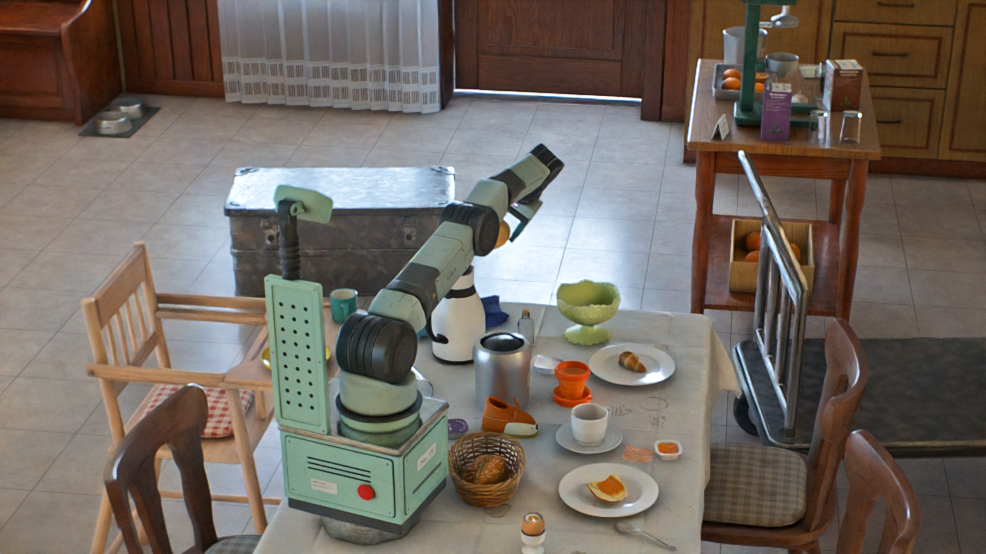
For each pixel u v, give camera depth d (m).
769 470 3.836
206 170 6.896
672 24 7.373
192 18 7.604
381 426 2.928
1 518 4.451
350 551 3.018
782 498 3.725
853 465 3.335
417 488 2.983
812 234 5.543
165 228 6.316
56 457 4.748
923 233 6.425
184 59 7.704
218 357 5.342
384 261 5.737
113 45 7.666
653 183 6.863
